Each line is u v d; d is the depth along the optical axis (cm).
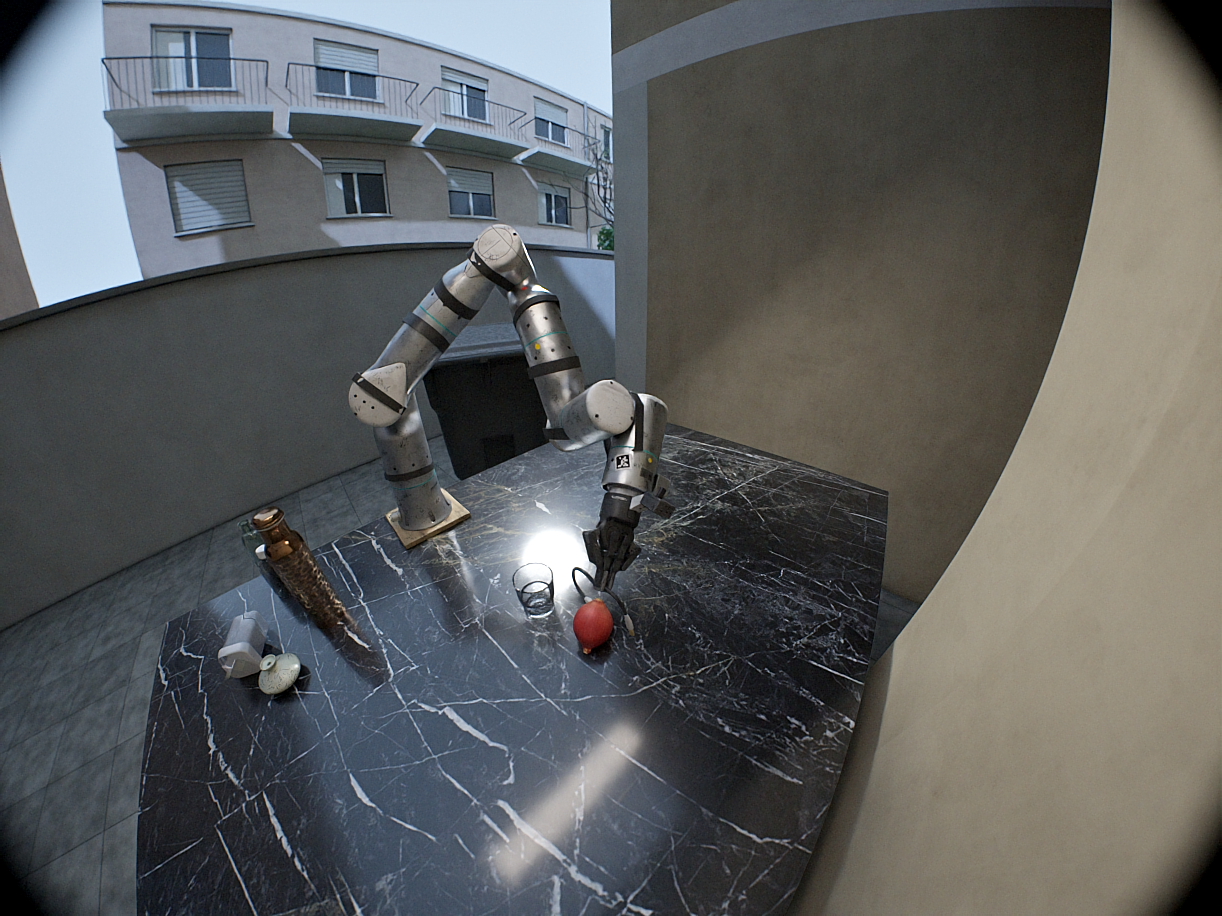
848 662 47.6
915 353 107.2
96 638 90.2
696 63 107.7
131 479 138.6
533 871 26.1
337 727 38.3
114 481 128.9
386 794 31.6
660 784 35.2
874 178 90.9
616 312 202.5
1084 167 42.3
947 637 33.8
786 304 136.3
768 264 134.0
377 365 59.5
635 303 190.7
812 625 55.4
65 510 102.4
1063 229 54.9
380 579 67.2
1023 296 72.4
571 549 77.5
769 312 143.0
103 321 104.0
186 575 146.8
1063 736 10.7
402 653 51.7
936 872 13.4
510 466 114.2
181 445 164.2
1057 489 21.0
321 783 30.7
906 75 65.3
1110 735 7.6
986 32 41.3
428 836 28.1
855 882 20.9
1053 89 37.6
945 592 40.1
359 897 20.4
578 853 28.0
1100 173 13.7
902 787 25.4
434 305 58.5
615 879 25.5
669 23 103.0
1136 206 10.3
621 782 35.6
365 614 58.4
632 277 184.7
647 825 30.8
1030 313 72.6
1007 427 90.0
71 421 100.1
